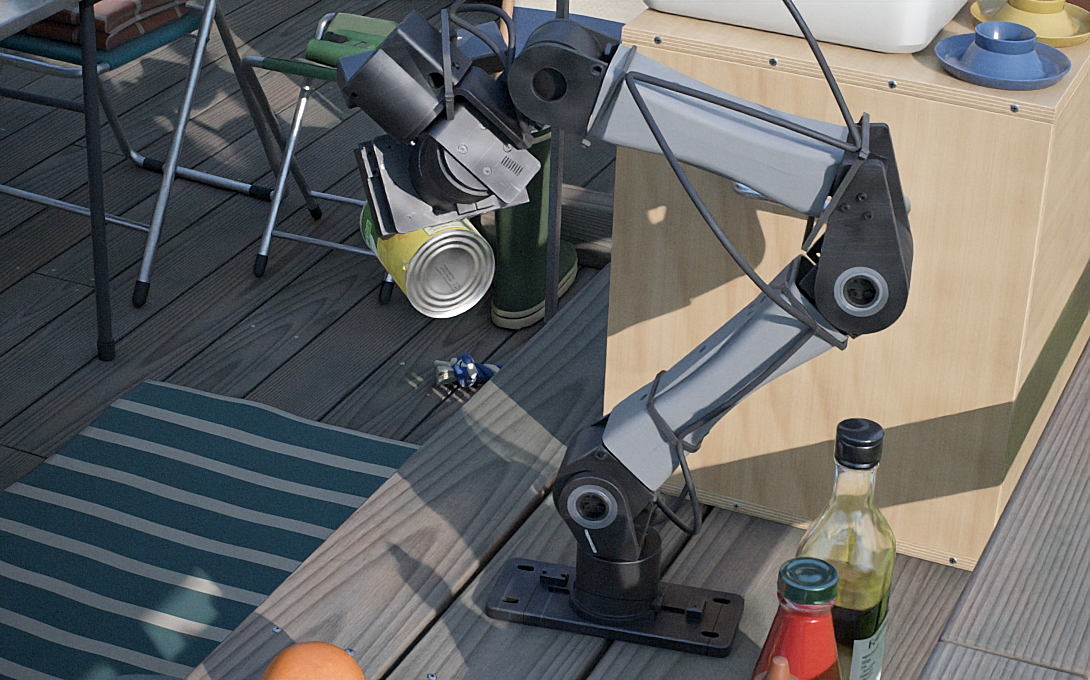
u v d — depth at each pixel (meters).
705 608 1.674
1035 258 1.620
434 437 1.910
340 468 3.453
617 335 1.795
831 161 1.454
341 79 1.580
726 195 1.701
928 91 1.597
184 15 3.947
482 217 4.197
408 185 1.594
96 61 3.502
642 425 1.574
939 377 1.691
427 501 1.816
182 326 3.868
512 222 3.808
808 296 1.540
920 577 1.742
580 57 1.456
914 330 1.683
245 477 3.416
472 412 1.952
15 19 3.202
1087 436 1.587
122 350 3.779
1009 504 1.499
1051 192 1.626
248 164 4.527
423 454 1.884
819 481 1.775
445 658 1.621
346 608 1.673
